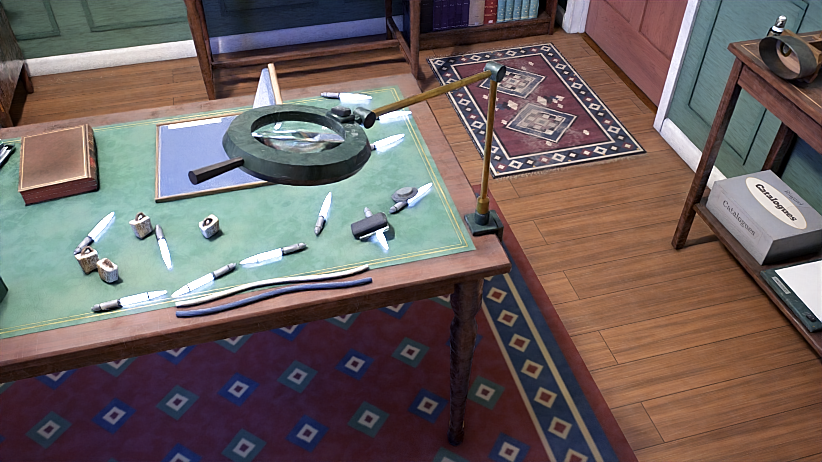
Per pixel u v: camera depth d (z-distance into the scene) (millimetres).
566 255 2512
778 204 2213
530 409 2032
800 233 2113
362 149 896
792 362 2162
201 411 2027
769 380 2113
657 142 3031
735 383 2105
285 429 1983
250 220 1509
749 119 2524
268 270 1398
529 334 2239
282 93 1895
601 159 2936
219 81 3409
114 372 2128
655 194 2768
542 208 2704
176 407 2037
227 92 3333
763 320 2287
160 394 2070
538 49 3640
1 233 1478
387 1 3485
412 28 3046
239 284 1369
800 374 2129
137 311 1317
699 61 2734
